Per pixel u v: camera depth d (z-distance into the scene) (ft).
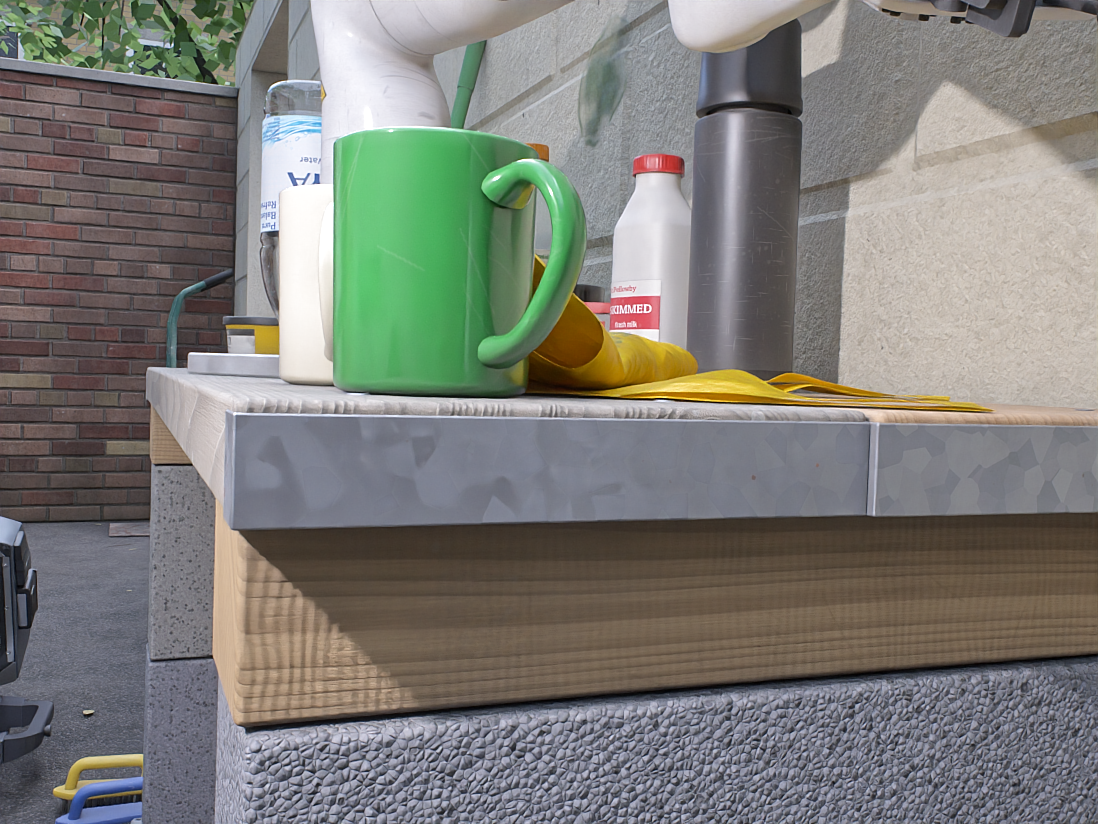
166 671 3.929
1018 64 2.191
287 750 1.125
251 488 1.049
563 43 4.464
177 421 2.035
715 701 1.315
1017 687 1.487
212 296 16.996
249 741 1.122
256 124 15.348
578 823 1.252
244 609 1.125
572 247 1.224
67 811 6.032
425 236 1.271
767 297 2.465
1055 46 2.106
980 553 1.478
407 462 1.104
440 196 1.270
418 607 1.192
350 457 1.083
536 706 1.253
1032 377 2.146
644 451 1.202
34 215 16.044
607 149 4.026
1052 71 2.112
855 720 1.390
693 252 2.549
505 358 1.292
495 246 1.302
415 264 1.273
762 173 2.449
